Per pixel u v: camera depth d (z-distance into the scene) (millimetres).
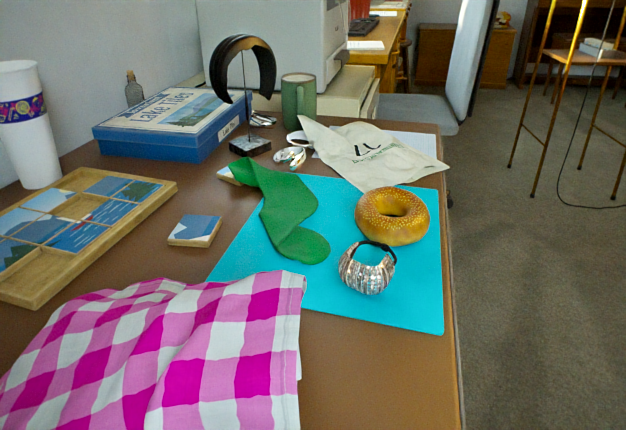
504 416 1104
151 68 1067
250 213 574
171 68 1154
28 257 477
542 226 1882
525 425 1082
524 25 3886
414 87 3984
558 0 3455
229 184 651
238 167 661
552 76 3929
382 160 677
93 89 880
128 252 501
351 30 1651
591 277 1576
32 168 633
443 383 338
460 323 1390
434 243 501
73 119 836
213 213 576
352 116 1021
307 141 802
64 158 753
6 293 421
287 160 670
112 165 722
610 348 1289
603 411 1111
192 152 711
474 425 1085
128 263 483
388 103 1905
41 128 624
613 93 3524
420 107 1816
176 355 277
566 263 1651
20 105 590
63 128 814
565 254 1701
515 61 4099
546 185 2220
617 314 1411
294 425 266
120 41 946
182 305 321
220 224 547
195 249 504
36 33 736
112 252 502
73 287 448
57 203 578
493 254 1710
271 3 960
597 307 1441
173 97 896
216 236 527
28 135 611
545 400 1142
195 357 276
